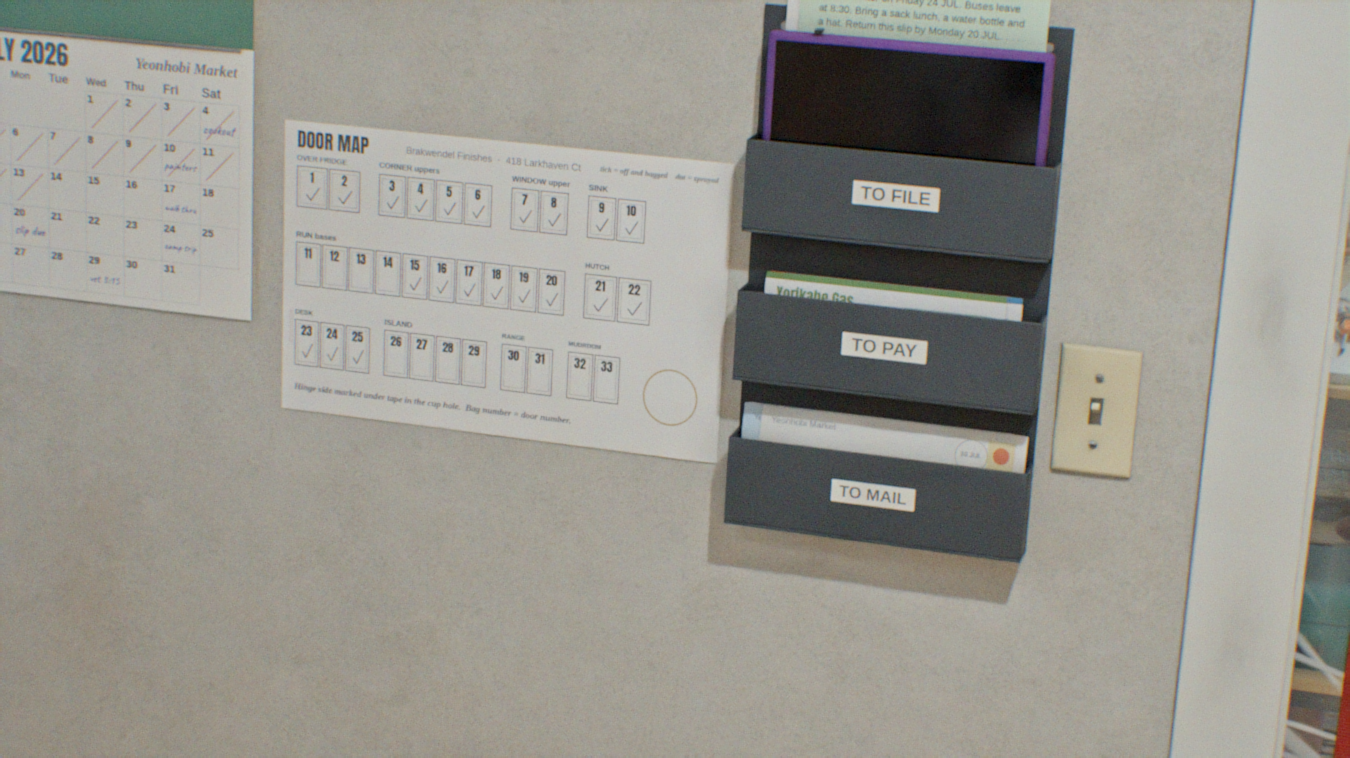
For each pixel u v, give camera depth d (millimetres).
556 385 2318
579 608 2368
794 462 2232
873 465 2213
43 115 2390
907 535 2220
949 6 2136
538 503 2353
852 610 2295
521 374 2325
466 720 2428
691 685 2356
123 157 2378
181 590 2477
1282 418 2132
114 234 2400
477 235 2304
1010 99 2114
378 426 2378
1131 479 2198
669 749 2378
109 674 2522
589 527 2345
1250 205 2097
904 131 2145
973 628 2269
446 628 2410
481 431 2350
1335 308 2114
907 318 2173
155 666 2506
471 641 2406
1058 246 2166
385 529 2402
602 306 2288
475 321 2324
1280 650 2180
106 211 2397
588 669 2380
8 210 2424
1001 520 2194
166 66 2344
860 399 2243
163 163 2369
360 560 2417
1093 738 2263
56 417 2468
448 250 2315
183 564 2470
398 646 2428
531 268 2297
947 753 2304
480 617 2397
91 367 2445
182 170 2365
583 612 2368
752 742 2353
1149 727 2247
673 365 2283
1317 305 2102
